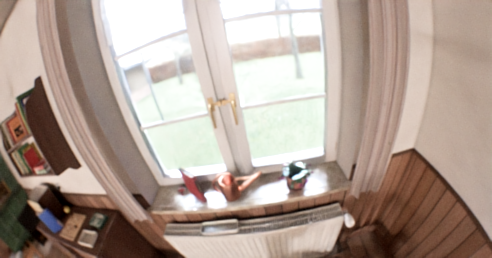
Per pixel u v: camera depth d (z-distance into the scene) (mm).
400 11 400
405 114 715
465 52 343
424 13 453
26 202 963
